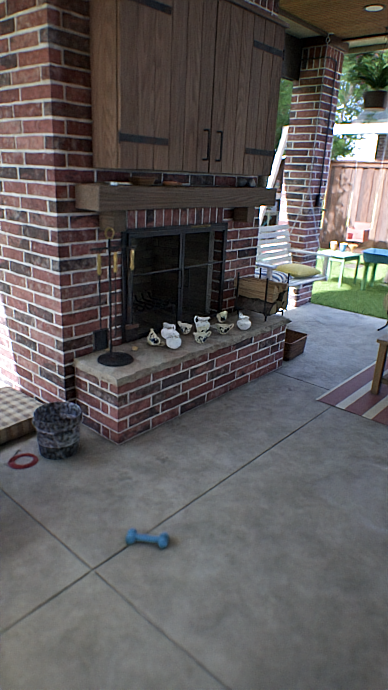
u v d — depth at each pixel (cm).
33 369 300.3
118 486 234.7
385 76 456.5
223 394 337.9
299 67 498.8
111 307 269.2
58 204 246.5
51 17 219.4
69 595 173.8
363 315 553.3
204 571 187.0
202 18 257.0
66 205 250.1
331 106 509.5
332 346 445.8
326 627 166.0
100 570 185.2
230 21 272.9
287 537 206.7
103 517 213.4
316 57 490.8
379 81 462.1
